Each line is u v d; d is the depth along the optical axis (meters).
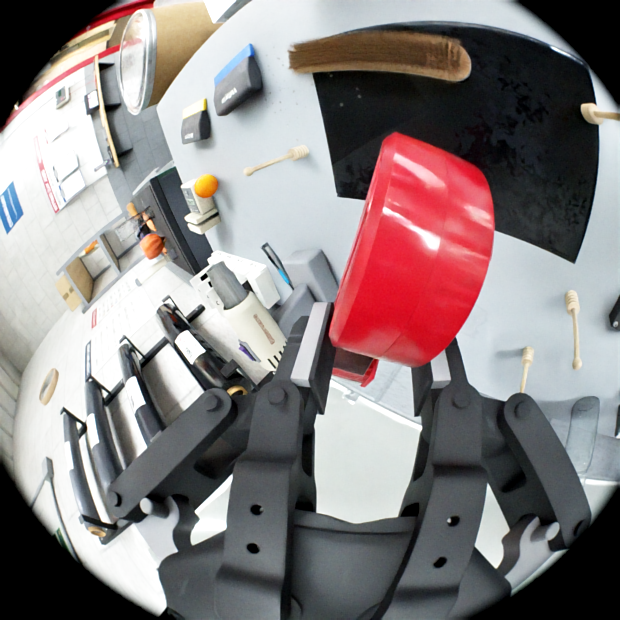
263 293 0.638
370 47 0.135
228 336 0.689
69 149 0.972
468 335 0.327
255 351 0.380
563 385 0.212
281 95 0.254
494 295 0.255
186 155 0.522
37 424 0.424
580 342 0.166
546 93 0.062
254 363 0.591
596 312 0.131
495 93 0.107
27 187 0.663
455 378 0.057
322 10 0.116
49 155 0.763
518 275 0.213
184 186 0.537
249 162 0.397
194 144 0.464
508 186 0.165
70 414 0.403
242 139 0.364
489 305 0.269
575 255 0.137
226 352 0.641
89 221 1.605
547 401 0.252
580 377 0.177
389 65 0.140
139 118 1.516
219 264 0.352
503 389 0.327
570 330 0.177
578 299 0.153
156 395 0.559
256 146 0.357
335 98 0.220
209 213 0.587
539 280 0.192
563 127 0.073
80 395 0.592
